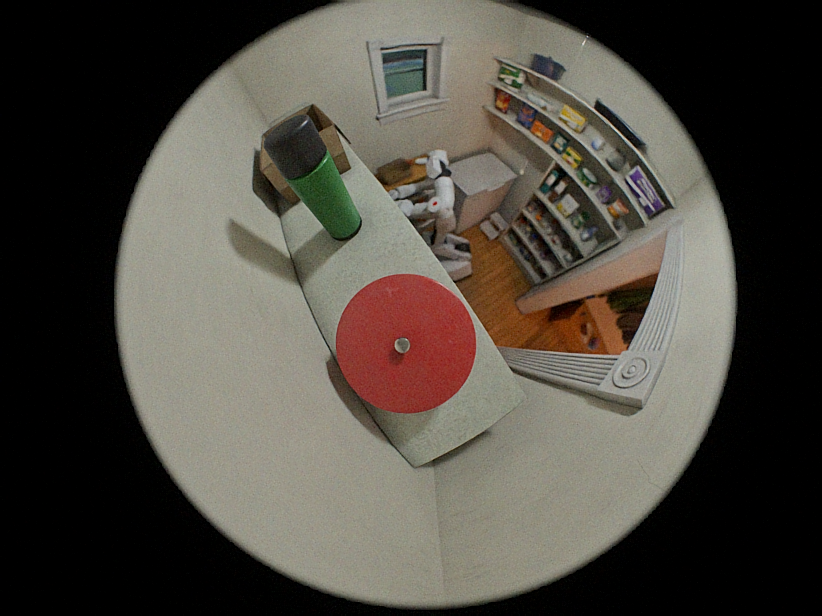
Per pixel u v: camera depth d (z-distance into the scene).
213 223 0.139
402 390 0.246
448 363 0.253
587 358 0.371
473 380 0.331
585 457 0.158
